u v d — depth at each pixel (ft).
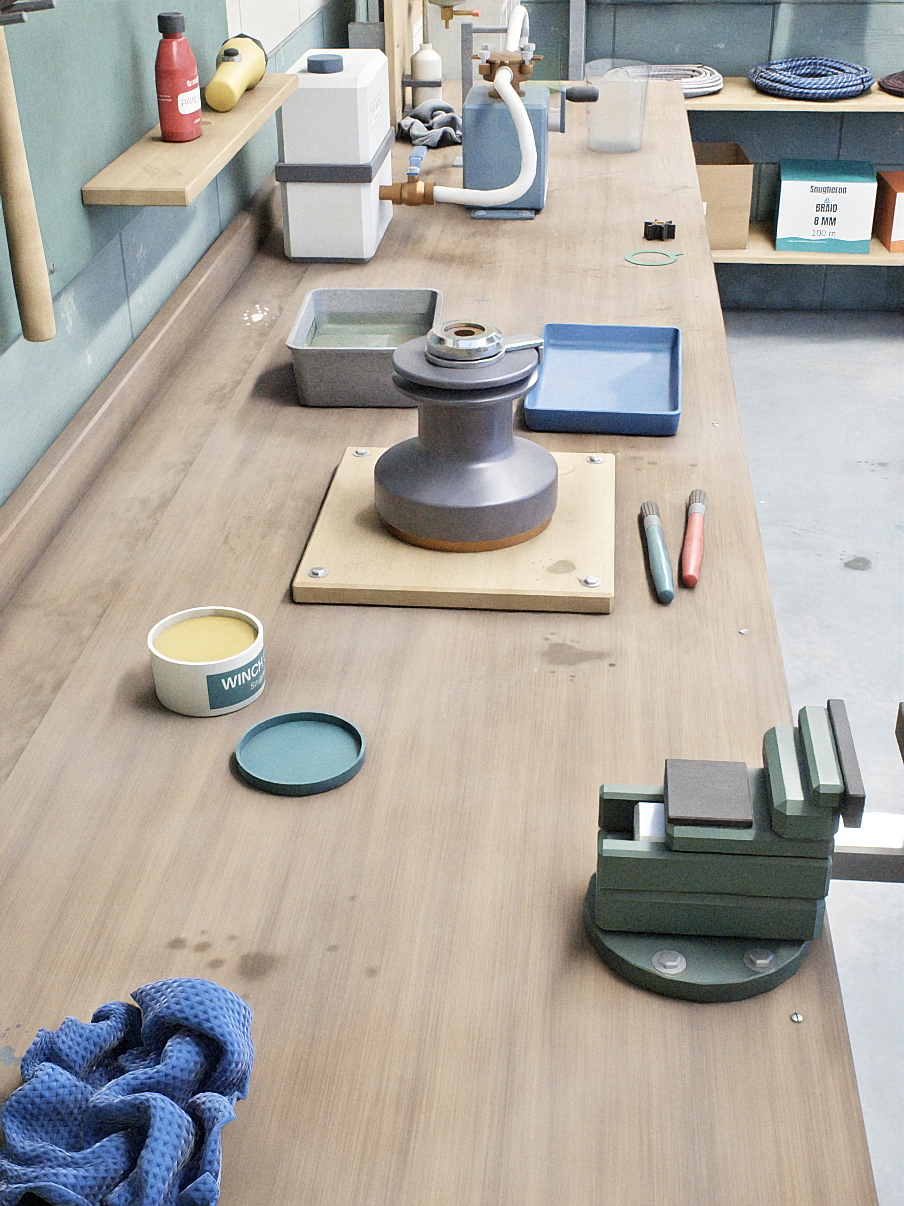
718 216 14.218
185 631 4.007
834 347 14.679
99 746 3.793
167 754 3.760
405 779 3.658
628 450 5.335
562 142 9.423
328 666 4.109
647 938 3.087
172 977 3.079
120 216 5.398
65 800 3.600
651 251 7.383
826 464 12.323
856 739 8.942
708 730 3.825
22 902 3.284
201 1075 2.742
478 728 3.844
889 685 9.446
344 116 6.914
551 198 8.276
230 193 7.270
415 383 4.444
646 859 2.987
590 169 8.824
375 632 4.263
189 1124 2.608
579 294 6.839
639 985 3.040
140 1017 2.861
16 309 4.467
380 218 7.445
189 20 6.193
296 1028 2.953
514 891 3.298
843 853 3.003
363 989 3.044
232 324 6.538
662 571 4.438
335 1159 2.679
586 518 4.717
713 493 5.023
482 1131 2.730
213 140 5.539
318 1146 2.705
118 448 5.398
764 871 2.975
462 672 4.075
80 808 3.572
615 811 3.168
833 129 14.755
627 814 3.169
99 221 5.175
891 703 9.270
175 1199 2.570
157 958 3.128
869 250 14.308
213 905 3.269
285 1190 2.623
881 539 11.163
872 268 15.378
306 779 3.646
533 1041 2.917
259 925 3.212
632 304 6.711
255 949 3.148
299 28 8.746
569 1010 2.987
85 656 4.168
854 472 12.183
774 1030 2.935
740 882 2.994
